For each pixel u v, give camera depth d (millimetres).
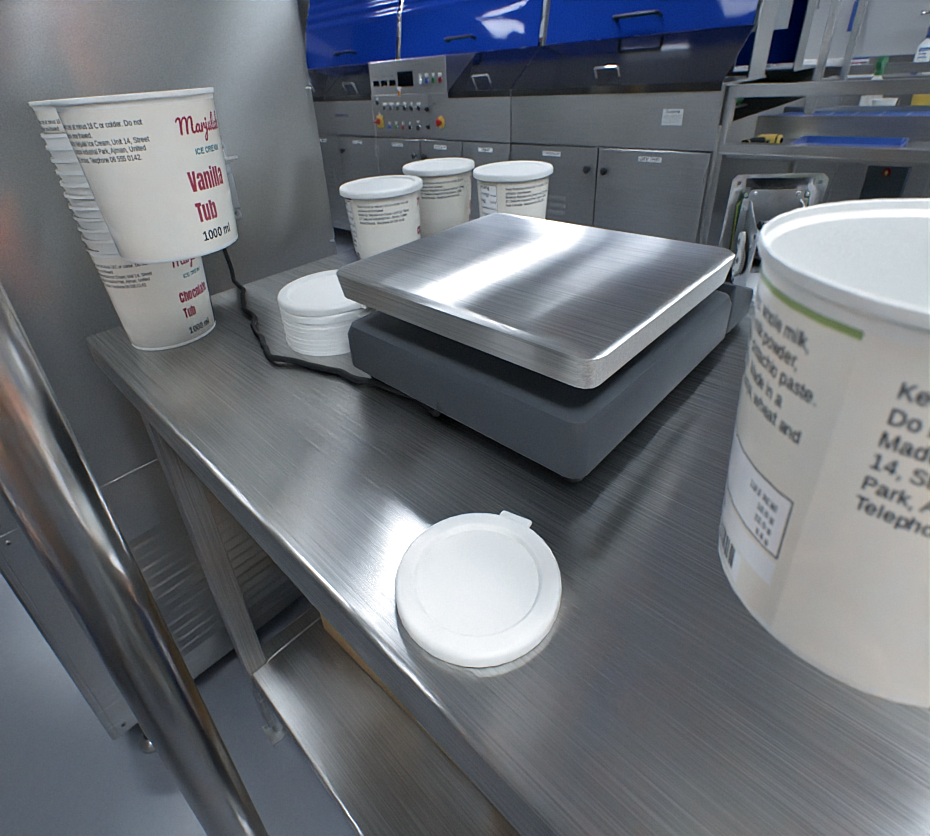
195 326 666
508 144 2830
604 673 275
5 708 1248
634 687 268
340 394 534
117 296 620
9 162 678
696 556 334
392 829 804
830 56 3995
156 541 978
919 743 238
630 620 300
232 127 862
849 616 133
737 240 652
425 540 348
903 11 3640
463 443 451
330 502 400
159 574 1004
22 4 644
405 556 338
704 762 238
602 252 491
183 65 786
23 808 1069
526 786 235
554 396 382
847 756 236
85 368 810
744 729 248
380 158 3618
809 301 117
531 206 828
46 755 1152
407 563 333
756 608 159
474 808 819
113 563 272
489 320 379
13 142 675
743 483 155
